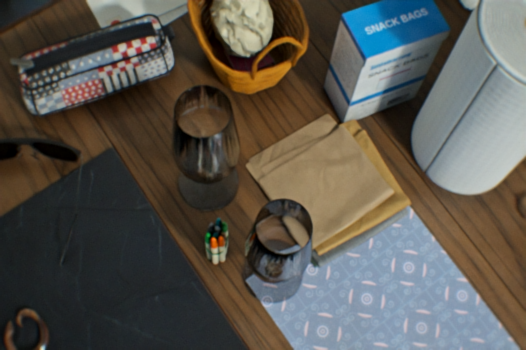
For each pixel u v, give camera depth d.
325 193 0.862
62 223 0.846
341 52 0.825
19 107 0.904
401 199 0.854
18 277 0.819
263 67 0.927
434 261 0.853
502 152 0.763
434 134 0.823
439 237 0.867
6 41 0.941
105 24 0.955
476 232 0.871
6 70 0.924
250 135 0.905
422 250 0.858
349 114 0.893
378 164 0.880
